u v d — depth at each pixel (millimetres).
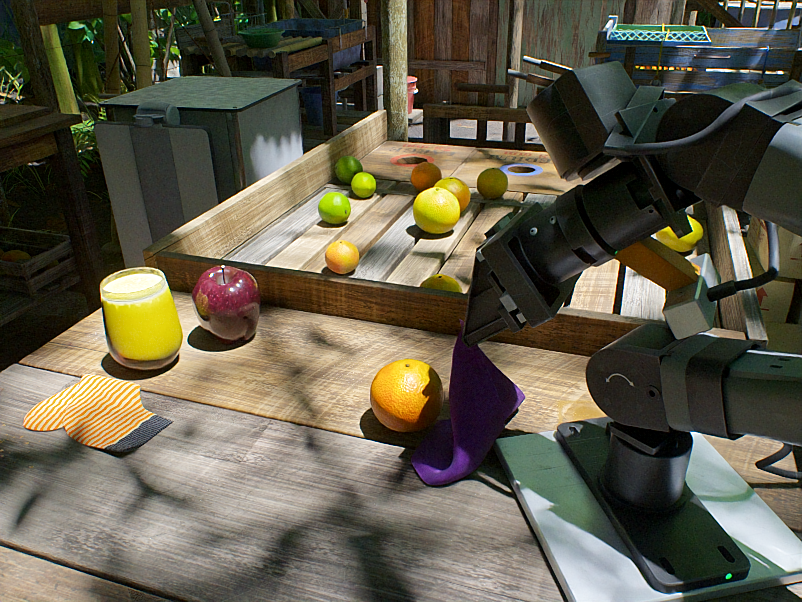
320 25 4309
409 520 561
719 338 484
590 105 453
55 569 521
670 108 418
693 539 510
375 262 1084
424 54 5664
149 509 577
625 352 495
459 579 508
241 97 1902
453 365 605
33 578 514
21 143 1948
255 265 901
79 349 813
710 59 3044
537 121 490
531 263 510
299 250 1132
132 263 1979
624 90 475
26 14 2573
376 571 516
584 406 696
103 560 530
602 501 550
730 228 980
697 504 542
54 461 633
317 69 3850
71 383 771
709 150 408
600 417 643
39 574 518
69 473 619
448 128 2295
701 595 483
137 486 602
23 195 3625
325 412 695
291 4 4417
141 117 1731
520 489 574
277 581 509
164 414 734
